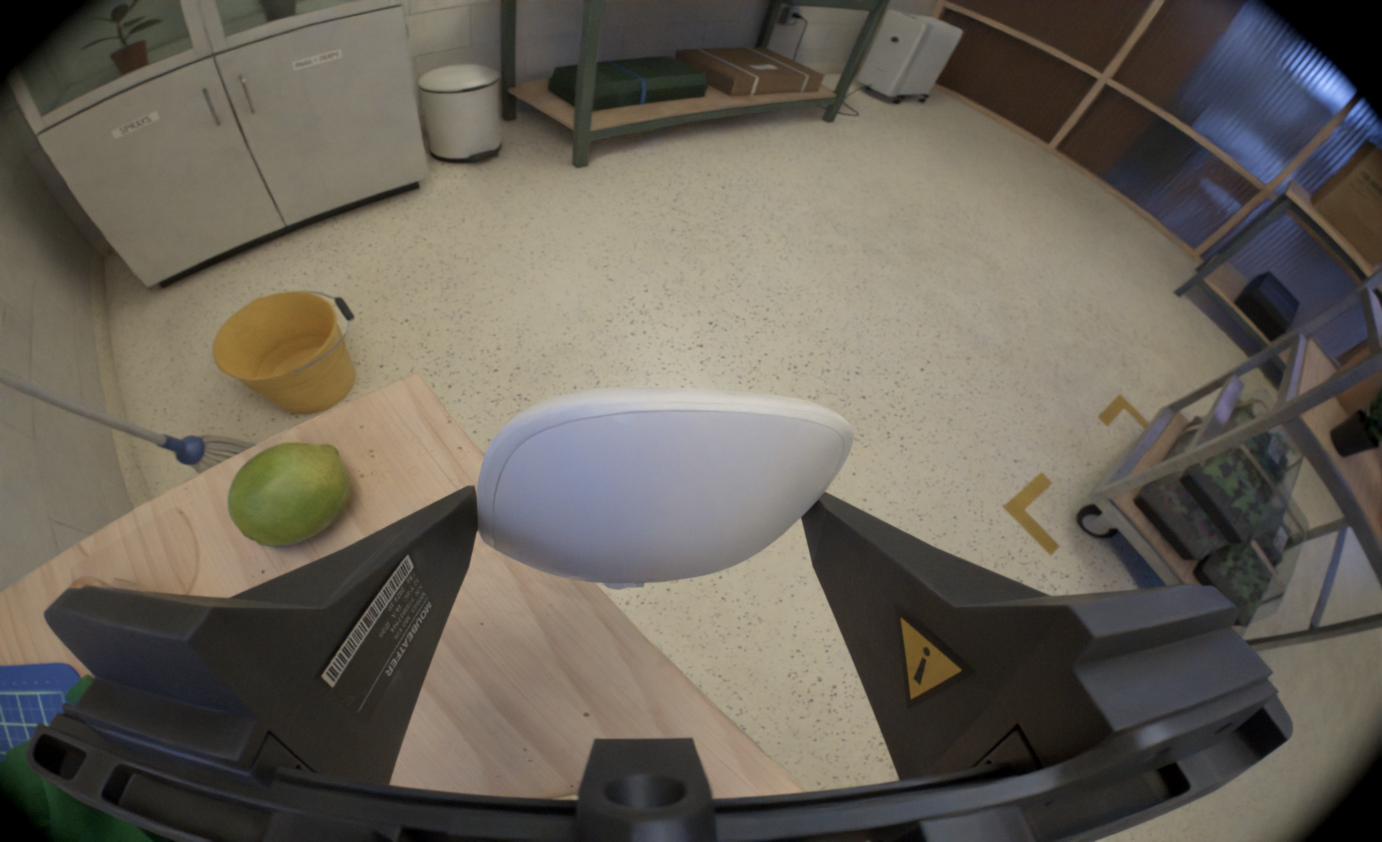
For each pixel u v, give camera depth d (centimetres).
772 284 158.4
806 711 102.4
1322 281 294.0
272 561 26.5
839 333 152.4
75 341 97.7
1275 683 113.0
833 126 219.0
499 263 149.5
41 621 21.1
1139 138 215.3
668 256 158.7
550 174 173.2
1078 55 199.9
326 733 6.4
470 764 23.1
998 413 146.8
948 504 130.2
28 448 63.3
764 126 209.2
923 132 232.8
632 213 166.9
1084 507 128.0
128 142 81.0
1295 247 312.7
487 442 122.7
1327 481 65.9
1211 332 193.3
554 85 170.0
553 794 22.9
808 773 95.6
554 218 161.6
